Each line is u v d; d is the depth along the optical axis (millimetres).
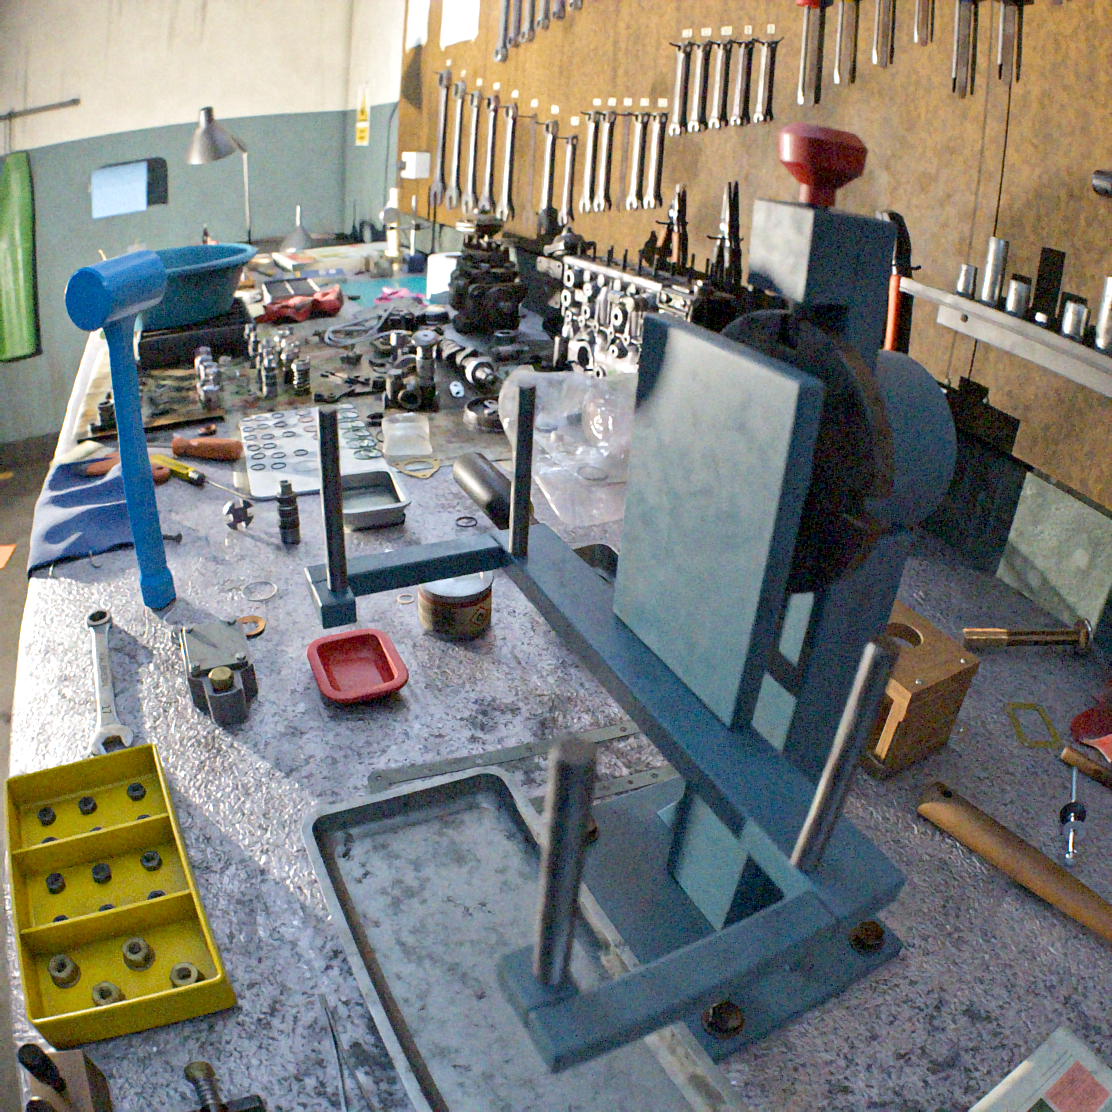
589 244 1316
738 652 294
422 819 523
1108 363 590
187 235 3063
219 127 1849
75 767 486
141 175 2697
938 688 551
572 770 164
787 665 351
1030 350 743
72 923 377
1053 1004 383
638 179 1326
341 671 652
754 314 303
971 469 878
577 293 1281
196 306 1428
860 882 242
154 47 2551
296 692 628
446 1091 351
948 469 309
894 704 551
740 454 273
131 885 436
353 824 506
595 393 1162
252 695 616
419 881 477
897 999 404
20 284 2688
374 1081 352
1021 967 413
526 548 418
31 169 2551
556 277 1321
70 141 2583
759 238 274
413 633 711
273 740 577
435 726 608
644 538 339
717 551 295
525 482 397
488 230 1572
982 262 775
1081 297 670
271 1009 382
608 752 595
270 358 1206
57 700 582
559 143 1538
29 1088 296
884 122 836
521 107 1648
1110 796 547
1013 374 776
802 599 335
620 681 335
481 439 1112
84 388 1291
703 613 310
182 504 902
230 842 487
